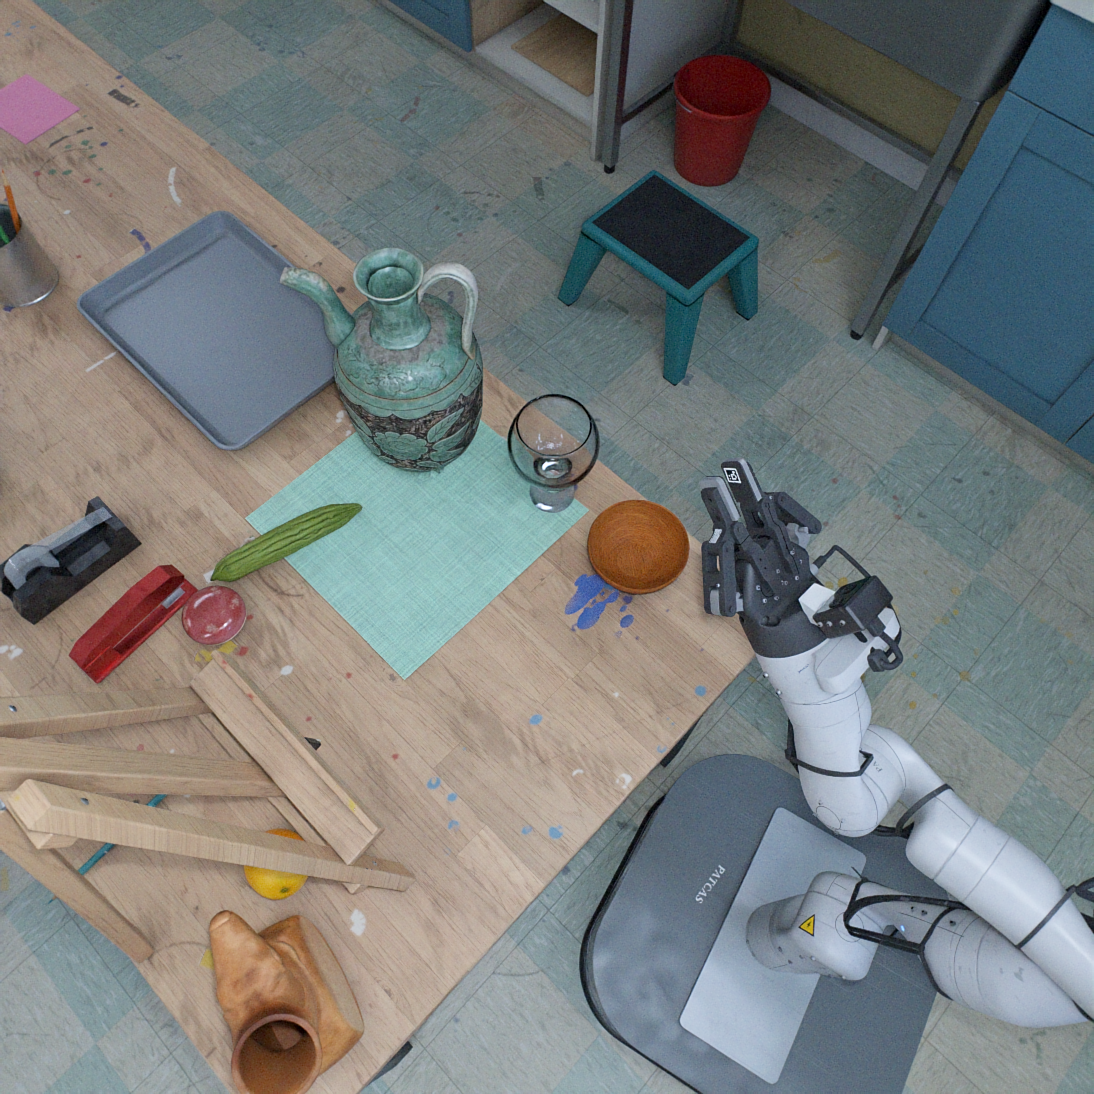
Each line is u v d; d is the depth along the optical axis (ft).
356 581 3.398
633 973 4.094
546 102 8.108
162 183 4.364
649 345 7.000
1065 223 5.185
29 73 4.728
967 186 5.444
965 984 2.630
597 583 3.406
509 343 6.996
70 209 4.278
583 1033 4.841
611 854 5.264
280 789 2.681
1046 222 5.263
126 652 3.237
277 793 2.684
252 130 8.082
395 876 2.778
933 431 6.654
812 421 6.685
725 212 7.667
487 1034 4.835
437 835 2.981
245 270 4.099
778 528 2.254
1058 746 5.582
